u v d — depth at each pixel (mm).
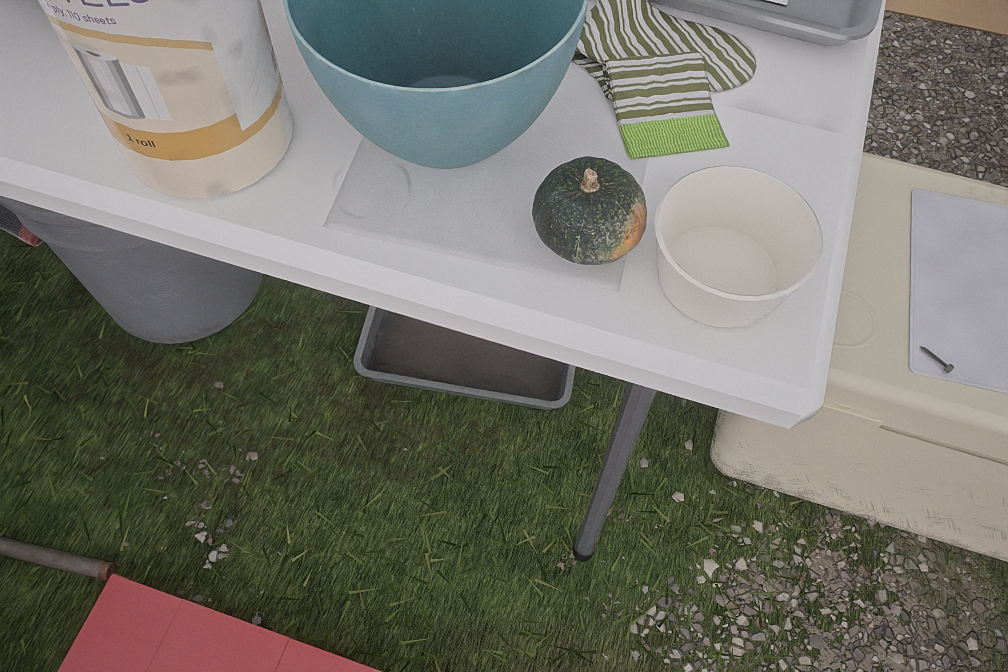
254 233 563
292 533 1211
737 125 614
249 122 537
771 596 1176
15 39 648
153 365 1338
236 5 478
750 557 1203
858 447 1044
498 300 537
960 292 997
